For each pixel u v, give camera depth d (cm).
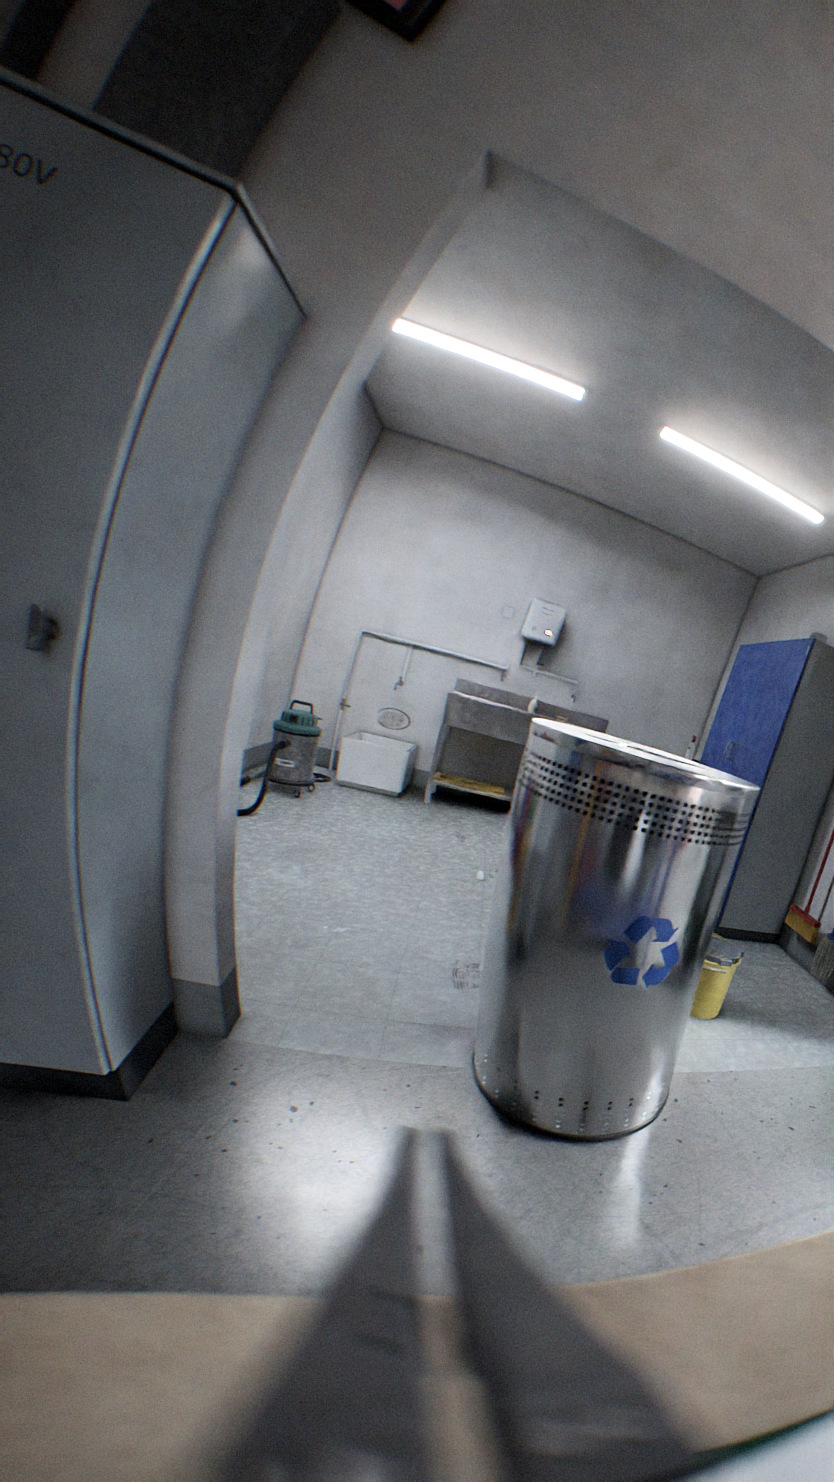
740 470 264.7
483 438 258.2
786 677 287.7
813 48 53.3
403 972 144.8
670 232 71.5
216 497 46.4
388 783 305.7
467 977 161.5
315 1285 47.7
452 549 309.1
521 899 103.7
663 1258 92.4
